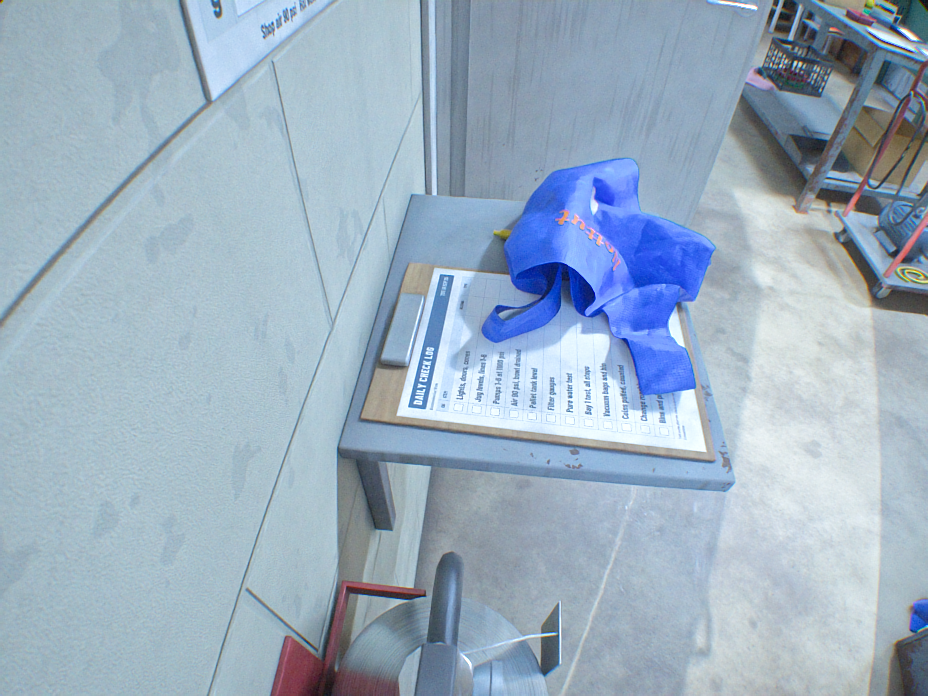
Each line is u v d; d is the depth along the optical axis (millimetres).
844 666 1099
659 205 1739
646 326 529
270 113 251
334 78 341
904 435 1546
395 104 546
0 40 95
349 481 494
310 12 277
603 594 1230
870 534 1324
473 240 636
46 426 131
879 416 1596
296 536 352
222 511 241
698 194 1693
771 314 1907
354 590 479
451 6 1333
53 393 133
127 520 169
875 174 2291
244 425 259
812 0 2209
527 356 506
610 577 1258
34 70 110
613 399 473
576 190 535
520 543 1312
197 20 173
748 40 1296
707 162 1599
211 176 205
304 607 380
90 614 150
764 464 1475
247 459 265
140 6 144
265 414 284
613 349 514
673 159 1603
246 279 247
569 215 510
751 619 1185
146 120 159
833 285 2041
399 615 395
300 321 326
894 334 1860
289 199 290
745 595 1224
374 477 537
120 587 165
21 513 122
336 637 446
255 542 282
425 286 571
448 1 1322
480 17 1318
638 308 525
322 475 403
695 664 1120
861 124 2289
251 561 278
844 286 2041
